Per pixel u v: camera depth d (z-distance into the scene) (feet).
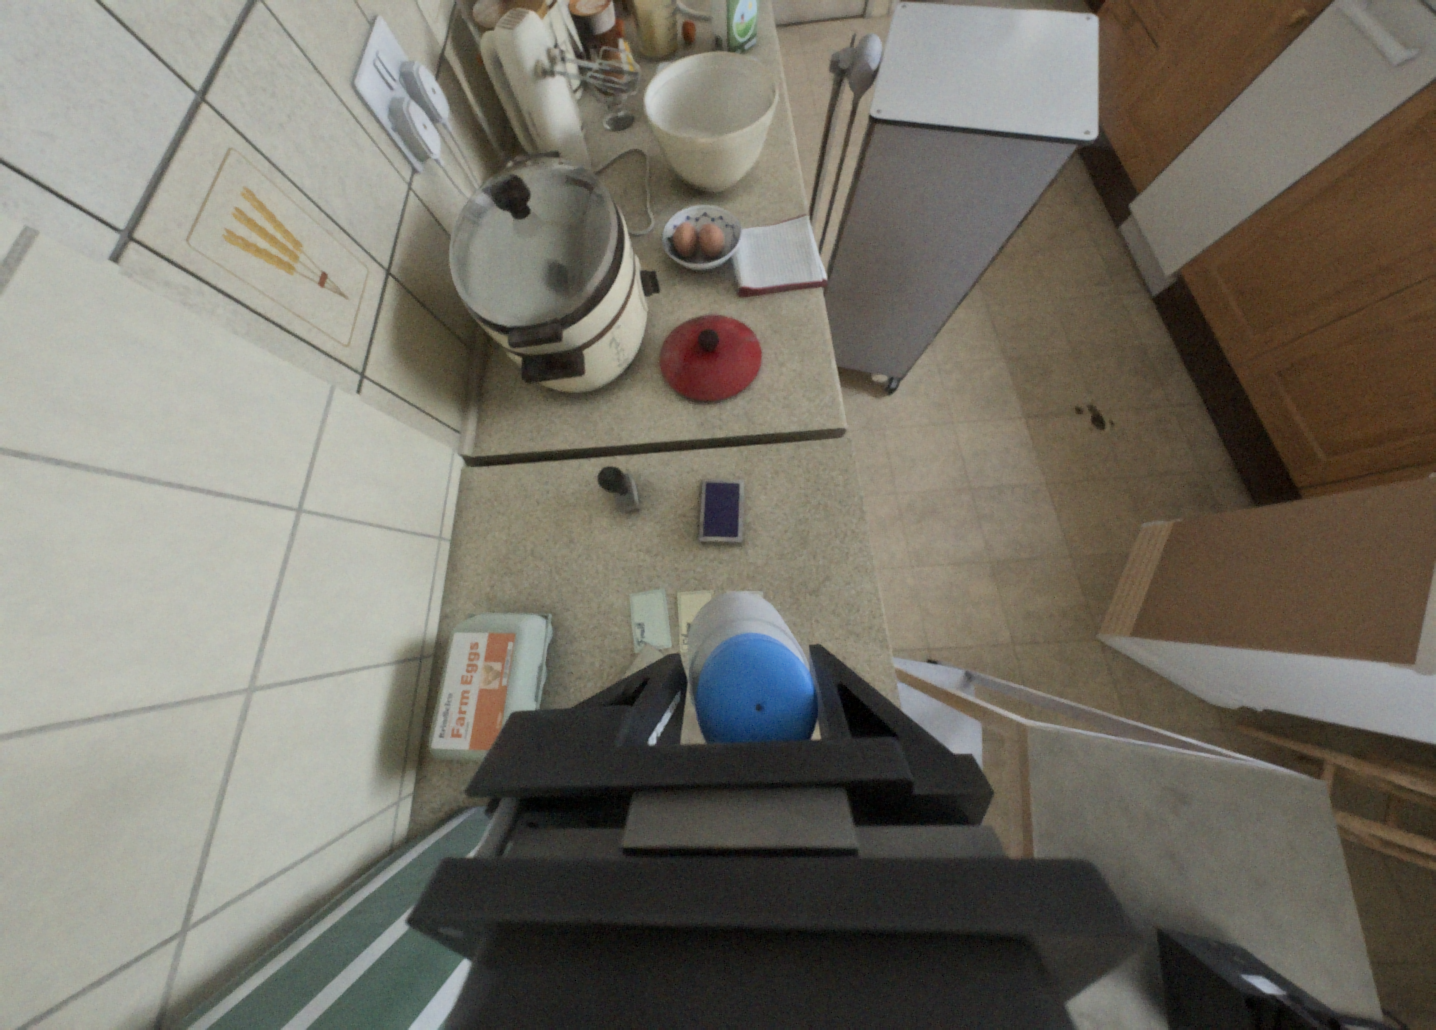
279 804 0.943
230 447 0.900
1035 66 2.409
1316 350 3.660
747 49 2.427
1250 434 4.287
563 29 2.122
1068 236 5.553
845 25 7.332
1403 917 3.247
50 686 0.643
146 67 0.808
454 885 0.180
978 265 3.115
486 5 1.763
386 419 1.323
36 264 0.659
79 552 0.681
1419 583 2.296
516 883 0.177
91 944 0.664
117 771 0.705
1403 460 3.233
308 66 1.144
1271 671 2.906
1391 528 2.536
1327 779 3.085
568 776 0.220
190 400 0.838
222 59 0.944
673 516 1.564
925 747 0.275
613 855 0.201
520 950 0.164
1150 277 5.163
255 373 0.959
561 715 0.259
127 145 0.773
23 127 0.656
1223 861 1.322
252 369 0.953
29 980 0.606
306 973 0.700
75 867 0.654
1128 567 4.151
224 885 0.836
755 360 1.718
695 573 1.491
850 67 2.550
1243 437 4.347
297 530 1.026
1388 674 2.300
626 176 2.168
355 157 1.277
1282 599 2.826
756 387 1.718
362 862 1.133
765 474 1.594
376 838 1.180
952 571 4.284
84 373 0.701
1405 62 3.088
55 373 0.670
